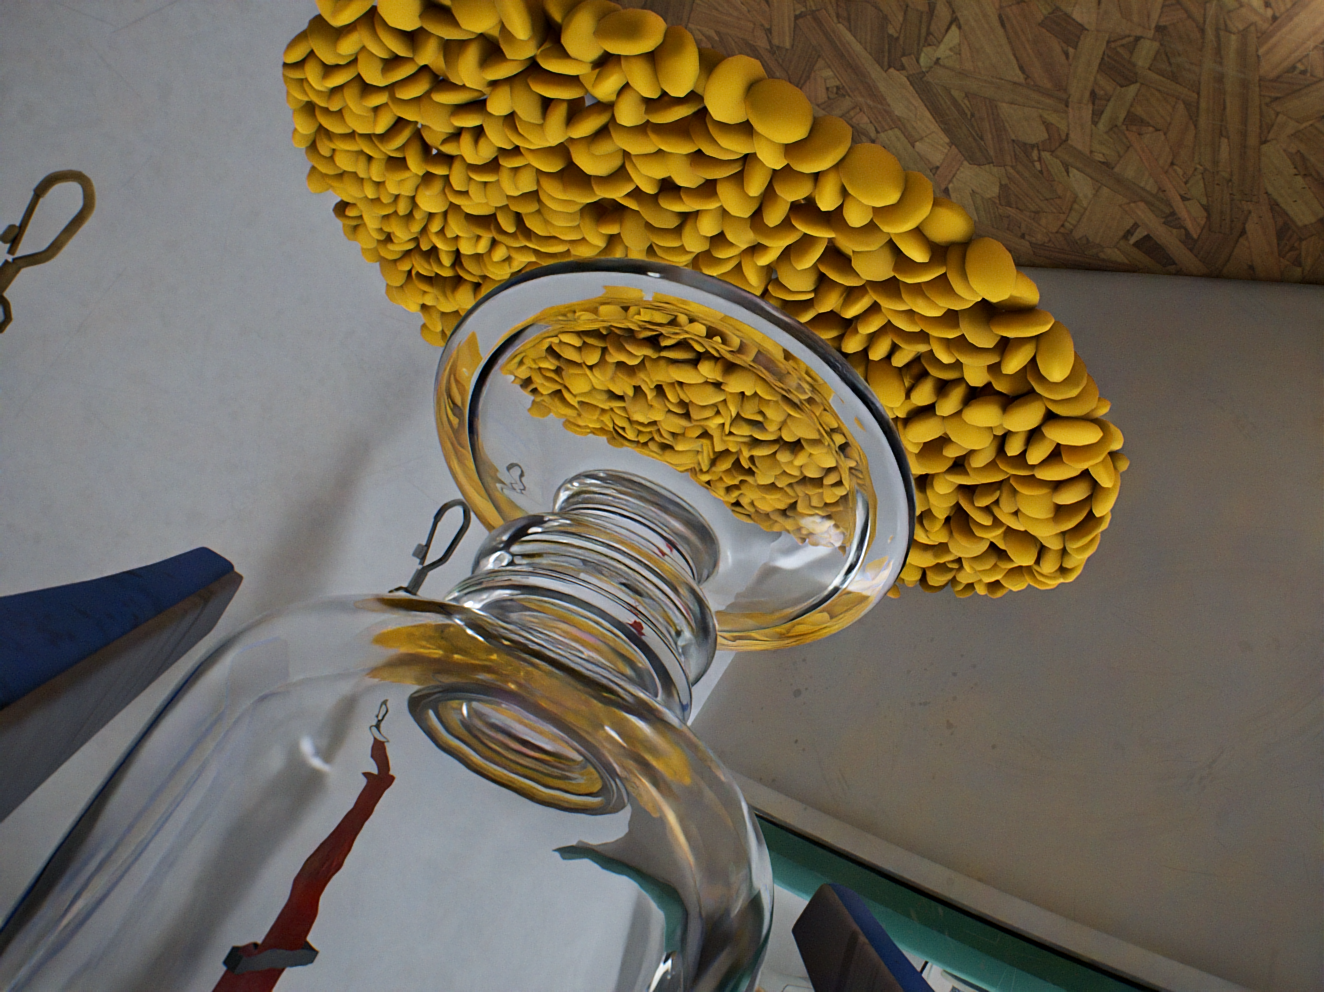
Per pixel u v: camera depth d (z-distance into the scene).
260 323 0.425
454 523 0.531
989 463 0.242
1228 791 0.352
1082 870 0.354
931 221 0.178
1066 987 0.316
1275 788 0.345
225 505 0.421
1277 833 0.334
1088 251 0.560
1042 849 0.366
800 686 0.460
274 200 0.421
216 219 0.400
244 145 0.405
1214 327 0.502
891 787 0.408
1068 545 0.243
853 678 0.451
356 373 0.470
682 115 0.175
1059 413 0.204
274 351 0.432
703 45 0.547
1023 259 0.594
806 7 0.487
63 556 0.361
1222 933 0.320
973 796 0.391
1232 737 0.364
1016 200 0.549
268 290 0.426
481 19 0.175
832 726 0.439
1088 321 0.541
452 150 0.225
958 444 0.236
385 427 0.487
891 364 0.222
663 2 0.529
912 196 0.172
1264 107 0.418
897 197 0.172
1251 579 0.404
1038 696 0.409
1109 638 0.413
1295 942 0.308
